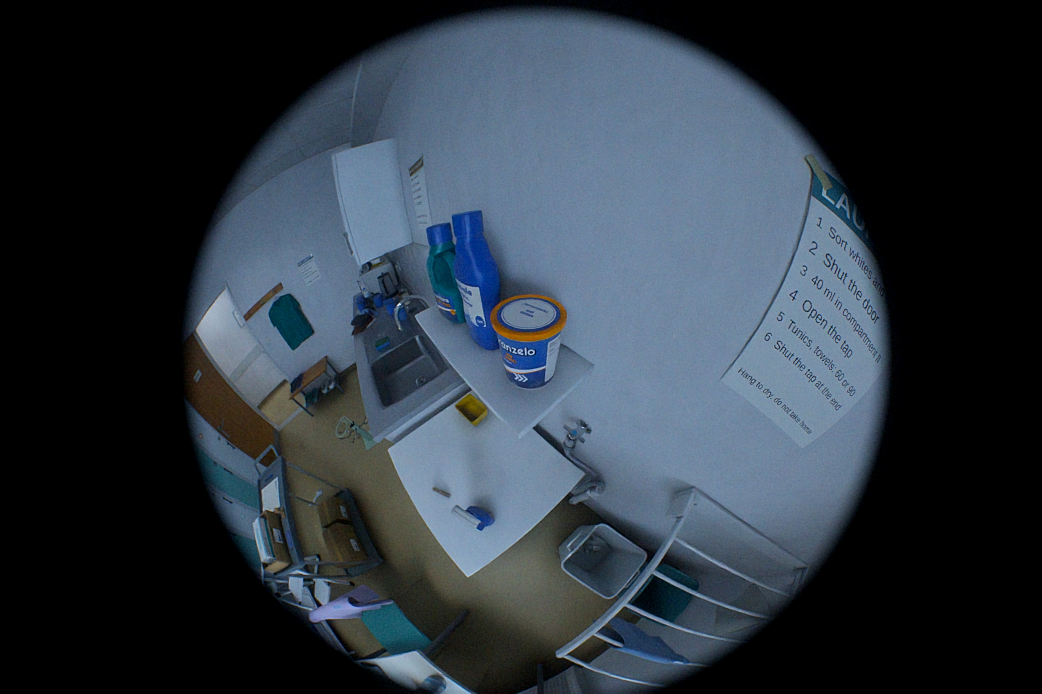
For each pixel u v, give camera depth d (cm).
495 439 71.7
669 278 19.8
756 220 8.3
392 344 101.2
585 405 48.3
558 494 57.2
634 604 47.7
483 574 78.8
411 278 127.1
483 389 34.1
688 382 24.4
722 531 27.1
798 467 9.7
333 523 63.8
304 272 102.8
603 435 49.4
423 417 79.2
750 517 18.8
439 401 82.3
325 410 155.7
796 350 9.5
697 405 24.6
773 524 12.6
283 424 124.3
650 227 17.9
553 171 21.1
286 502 29.4
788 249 6.8
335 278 137.3
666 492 40.3
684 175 11.2
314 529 60.4
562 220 25.9
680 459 31.9
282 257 72.5
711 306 17.3
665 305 22.1
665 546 24.0
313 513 71.5
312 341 141.2
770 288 10.4
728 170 7.3
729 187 8.5
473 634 39.4
